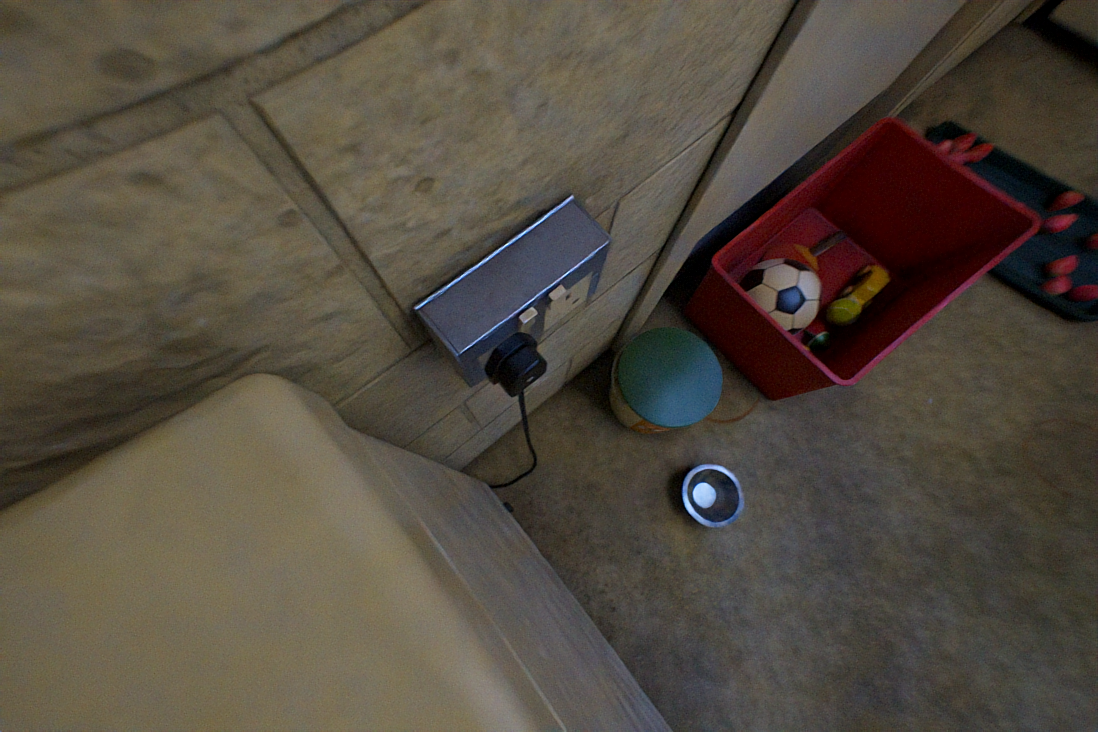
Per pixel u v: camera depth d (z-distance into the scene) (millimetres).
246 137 163
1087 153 1286
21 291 159
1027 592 1002
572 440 1030
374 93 176
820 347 1081
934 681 949
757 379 1055
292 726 149
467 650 160
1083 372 1133
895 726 925
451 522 295
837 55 640
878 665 948
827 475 1040
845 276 1172
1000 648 972
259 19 140
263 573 159
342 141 182
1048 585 1008
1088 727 950
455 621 163
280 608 156
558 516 984
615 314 811
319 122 171
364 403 380
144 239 166
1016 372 1127
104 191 149
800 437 1060
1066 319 1166
